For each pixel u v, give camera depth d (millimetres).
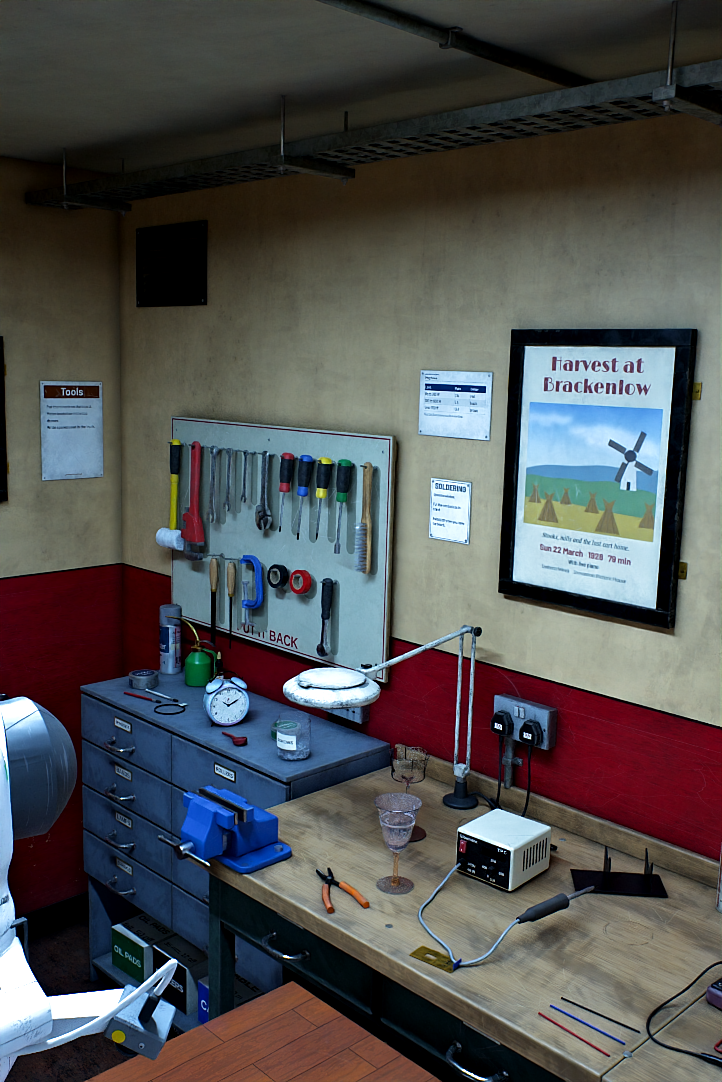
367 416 2596
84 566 3363
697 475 1994
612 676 2170
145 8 1696
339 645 2704
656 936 1853
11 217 3040
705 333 1955
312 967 1986
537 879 2048
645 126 2000
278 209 2751
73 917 3511
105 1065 2823
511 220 2237
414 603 2545
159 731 2767
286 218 2733
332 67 2005
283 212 2739
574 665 2234
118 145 2799
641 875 2062
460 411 2382
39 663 3299
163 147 2809
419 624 2540
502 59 1857
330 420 2690
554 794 2304
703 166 1927
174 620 3151
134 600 3425
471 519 2394
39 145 2828
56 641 3330
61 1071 2795
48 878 3428
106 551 3411
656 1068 1501
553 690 2279
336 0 1581
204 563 3082
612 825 2183
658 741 2109
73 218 3173
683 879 2064
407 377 2490
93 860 3084
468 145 2090
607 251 2083
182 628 3248
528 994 1670
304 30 1786
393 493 2529
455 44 1771
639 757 2144
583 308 2134
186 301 3061
